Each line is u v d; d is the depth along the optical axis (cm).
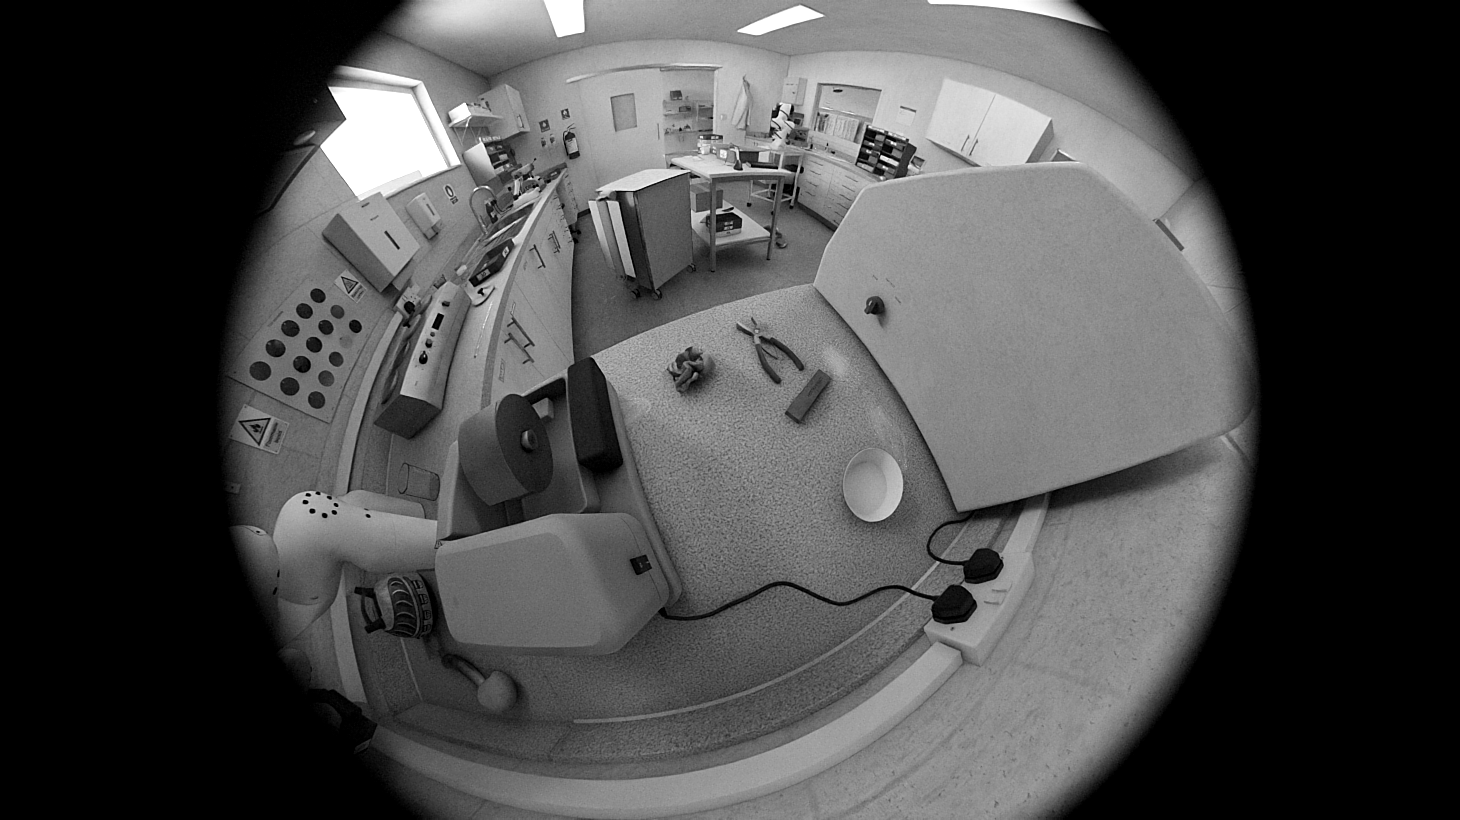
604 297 171.0
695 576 29.0
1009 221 10.1
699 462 35.8
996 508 27.2
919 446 38.3
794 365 43.3
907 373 36.6
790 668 22.5
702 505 33.3
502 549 11.3
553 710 12.6
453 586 8.2
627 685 18.9
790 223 236.8
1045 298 10.3
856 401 41.2
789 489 34.8
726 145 126.2
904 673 11.9
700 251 198.5
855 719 9.1
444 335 36.6
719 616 26.5
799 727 11.6
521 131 79.7
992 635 8.5
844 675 17.1
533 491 20.4
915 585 27.6
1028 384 15.5
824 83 120.5
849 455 37.3
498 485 16.0
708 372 39.3
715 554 30.5
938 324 26.8
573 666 18.7
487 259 62.0
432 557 13.8
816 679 18.6
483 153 51.4
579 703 15.0
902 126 104.3
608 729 12.2
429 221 33.9
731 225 163.7
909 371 36.0
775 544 31.5
